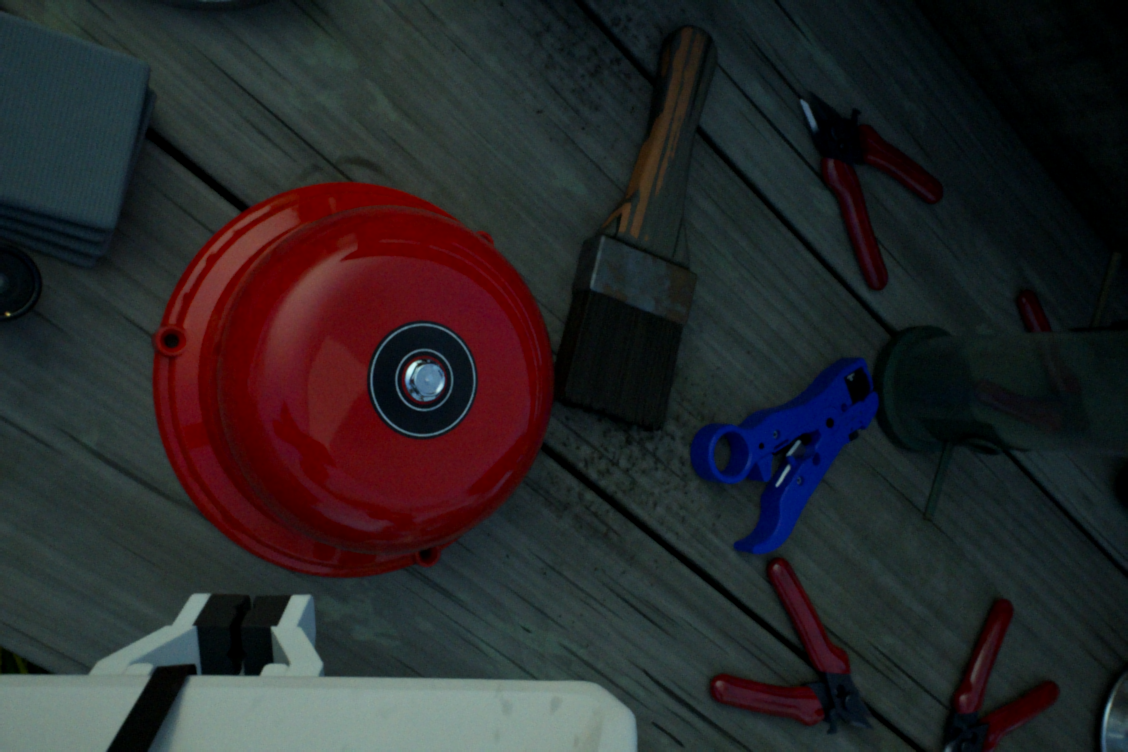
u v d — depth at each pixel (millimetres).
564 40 536
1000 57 662
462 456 425
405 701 224
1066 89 656
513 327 438
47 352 418
